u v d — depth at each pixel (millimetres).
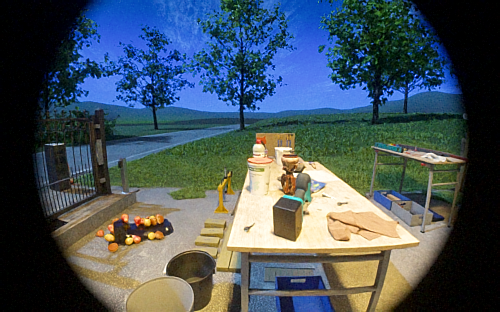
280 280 1178
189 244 1731
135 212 2311
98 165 2285
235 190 3163
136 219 1806
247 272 636
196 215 2303
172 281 863
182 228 2003
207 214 2334
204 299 1057
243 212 748
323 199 871
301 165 1332
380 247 512
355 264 1430
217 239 1751
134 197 2581
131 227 1785
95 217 1865
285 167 896
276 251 532
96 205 2065
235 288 1240
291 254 1604
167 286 864
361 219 653
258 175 883
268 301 1132
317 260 620
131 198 2514
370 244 523
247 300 644
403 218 2027
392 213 2251
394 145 2474
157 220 1942
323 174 1284
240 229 627
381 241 532
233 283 1286
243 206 801
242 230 621
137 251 1575
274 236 587
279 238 576
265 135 2947
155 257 1519
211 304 1102
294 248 528
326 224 652
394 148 2277
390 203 2308
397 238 537
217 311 1052
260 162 867
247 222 673
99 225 1912
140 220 1841
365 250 516
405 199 2378
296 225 547
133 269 1351
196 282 982
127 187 2517
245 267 636
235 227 639
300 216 573
